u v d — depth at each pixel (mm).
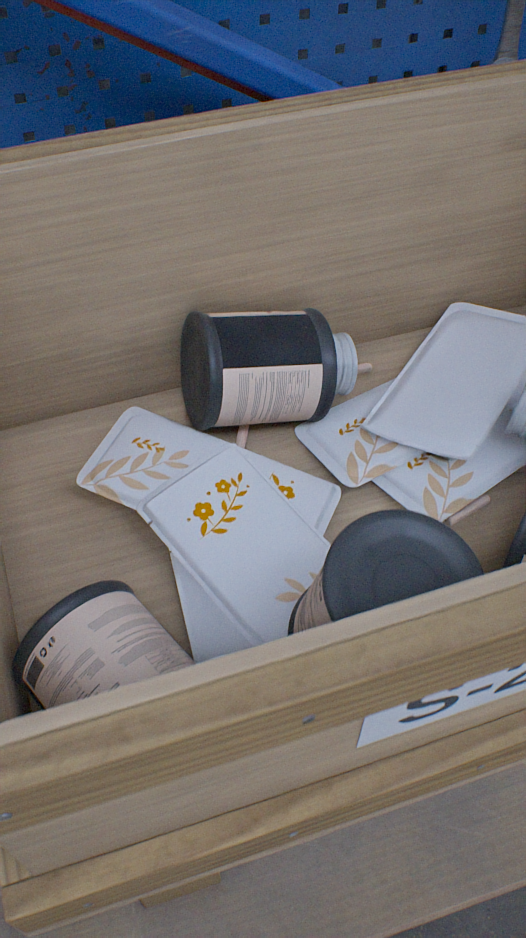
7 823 317
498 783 564
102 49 731
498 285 748
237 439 675
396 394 667
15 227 547
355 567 441
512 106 600
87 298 611
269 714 316
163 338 667
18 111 751
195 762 331
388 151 597
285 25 765
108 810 399
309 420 675
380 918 514
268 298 670
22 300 594
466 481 630
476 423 632
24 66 722
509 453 646
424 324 757
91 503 645
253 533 579
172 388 714
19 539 625
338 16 774
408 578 443
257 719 316
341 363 658
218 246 614
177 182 561
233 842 458
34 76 731
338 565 437
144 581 605
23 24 694
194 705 314
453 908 528
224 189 577
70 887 443
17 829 326
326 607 428
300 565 571
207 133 541
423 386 668
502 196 666
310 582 566
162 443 637
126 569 611
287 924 512
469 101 585
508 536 630
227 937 508
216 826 462
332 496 633
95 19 637
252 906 518
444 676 349
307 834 495
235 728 316
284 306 683
